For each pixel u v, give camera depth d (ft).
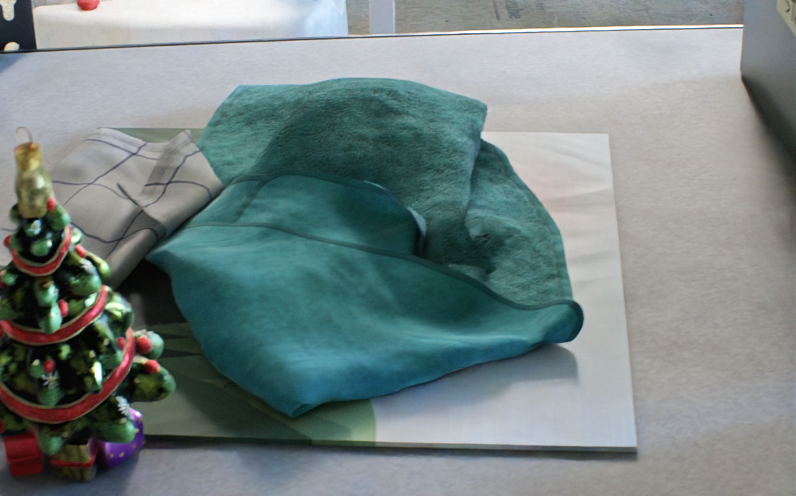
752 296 2.769
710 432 2.443
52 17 9.365
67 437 2.275
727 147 3.248
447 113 3.094
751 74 3.448
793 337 2.658
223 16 9.238
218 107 3.342
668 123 3.344
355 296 2.679
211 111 3.427
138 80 3.572
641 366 2.597
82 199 2.997
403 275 2.714
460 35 3.750
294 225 2.841
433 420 2.468
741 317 2.713
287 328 2.581
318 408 2.499
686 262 2.869
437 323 2.655
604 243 2.910
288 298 2.638
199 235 2.849
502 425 2.453
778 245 2.914
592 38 3.726
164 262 2.781
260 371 2.498
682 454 2.398
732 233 2.954
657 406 2.503
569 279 2.782
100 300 2.273
